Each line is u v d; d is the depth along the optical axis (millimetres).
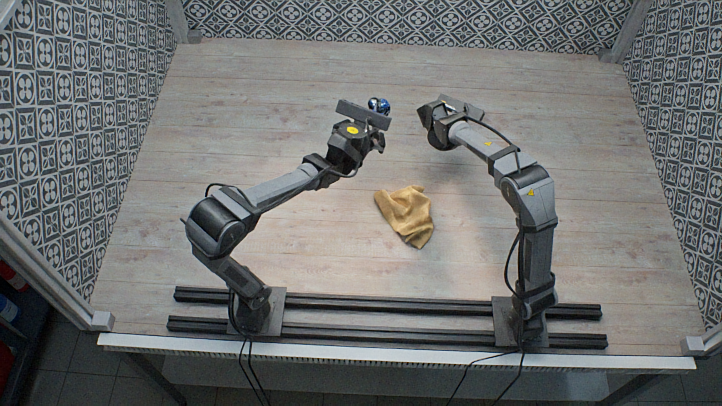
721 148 1295
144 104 1625
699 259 1369
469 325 1326
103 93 1363
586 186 1568
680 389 2052
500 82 1799
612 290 1384
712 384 2062
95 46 1306
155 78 1698
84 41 1252
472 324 1327
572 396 1811
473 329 1320
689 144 1437
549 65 1853
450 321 1331
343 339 1290
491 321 1332
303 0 1760
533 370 1305
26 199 1060
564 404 2020
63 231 1205
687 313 1350
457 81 1797
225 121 1679
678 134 1493
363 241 1451
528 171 1049
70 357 2077
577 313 1314
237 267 1054
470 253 1437
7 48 973
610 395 1734
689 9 1446
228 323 1278
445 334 1285
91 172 1323
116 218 1473
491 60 1859
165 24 1753
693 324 1333
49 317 2167
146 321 1313
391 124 1684
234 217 940
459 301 1328
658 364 1278
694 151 1412
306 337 1289
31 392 1995
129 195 1518
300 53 1858
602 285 1391
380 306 1317
